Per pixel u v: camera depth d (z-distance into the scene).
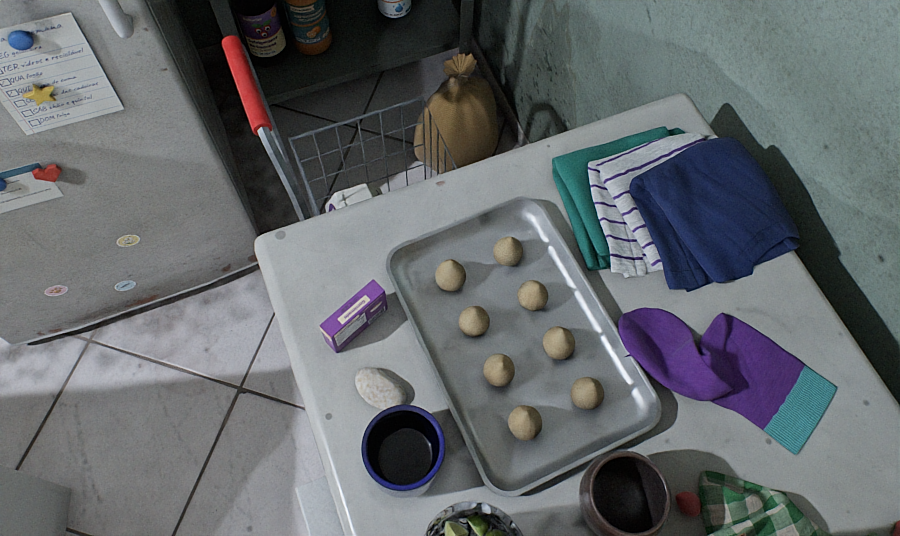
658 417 0.791
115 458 1.661
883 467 0.793
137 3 1.063
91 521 1.604
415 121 2.072
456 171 0.948
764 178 0.929
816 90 0.918
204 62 2.127
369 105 2.093
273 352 1.772
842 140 0.905
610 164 0.912
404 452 0.781
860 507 0.775
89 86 1.140
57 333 1.730
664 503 0.717
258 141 2.034
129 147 1.291
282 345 1.779
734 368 0.834
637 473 0.752
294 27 1.903
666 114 0.989
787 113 0.981
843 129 0.898
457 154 1.871
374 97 2.106
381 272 0.882
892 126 0.828
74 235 1.438
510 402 0.815
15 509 1.410
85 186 1.331
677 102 0.997
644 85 1.304
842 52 0.859
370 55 1.993
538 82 1.768
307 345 0.841
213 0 1.599
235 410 1.710
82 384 1.733
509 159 0.955
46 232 1.399
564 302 0.868
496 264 0.888
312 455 1.668
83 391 1.726
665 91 1.246
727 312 0.866
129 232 1.497
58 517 1.567
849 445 0.802
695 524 0.765
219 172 1.461
